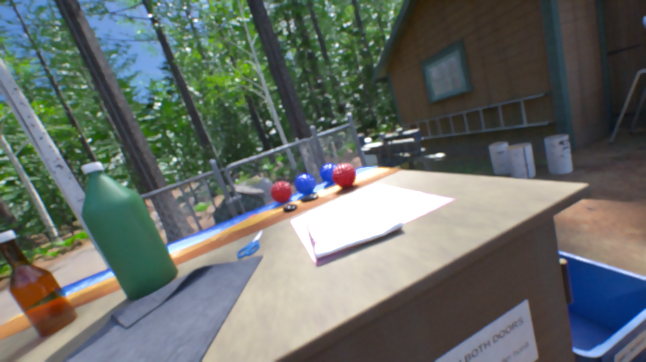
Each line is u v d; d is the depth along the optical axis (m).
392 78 5.514
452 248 0.321
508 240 0.321
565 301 0.431
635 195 1.811
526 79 3.100
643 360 0.871
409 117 5.481
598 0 2.801
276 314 0.312
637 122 2.886
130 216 0.498
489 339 0.383
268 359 0.248
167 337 0.338
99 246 0.485
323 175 0.947
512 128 3.488
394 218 0.419
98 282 0.735
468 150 4.327
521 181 0.439
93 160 14.520
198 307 0.388
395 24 4.470
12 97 2.916
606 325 1.043
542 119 3.099
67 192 3.182
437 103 4.587
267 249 0.536
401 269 0.315
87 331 0.447
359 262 0.363
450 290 0.351
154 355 0.310
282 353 0.249
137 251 0.498
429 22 4.105
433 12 3.963
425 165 3.288
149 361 0.302
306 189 0.902
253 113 11.932
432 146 5.135
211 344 0.299
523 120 3.311
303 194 0.924
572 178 2.351
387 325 0.325
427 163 3.272
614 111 3.061
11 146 21.056
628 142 2.687
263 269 0.448
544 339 0.424
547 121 3.054
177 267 0.624
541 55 2.866
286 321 0.293
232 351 0.276
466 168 3.672
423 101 4.900
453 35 3.794
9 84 2.910
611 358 0.780
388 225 0.410
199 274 0.506
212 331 0.317
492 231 0.327
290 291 0.351
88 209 0.468
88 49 4.799
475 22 3.421
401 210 0.493
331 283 0.336
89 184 0.488
